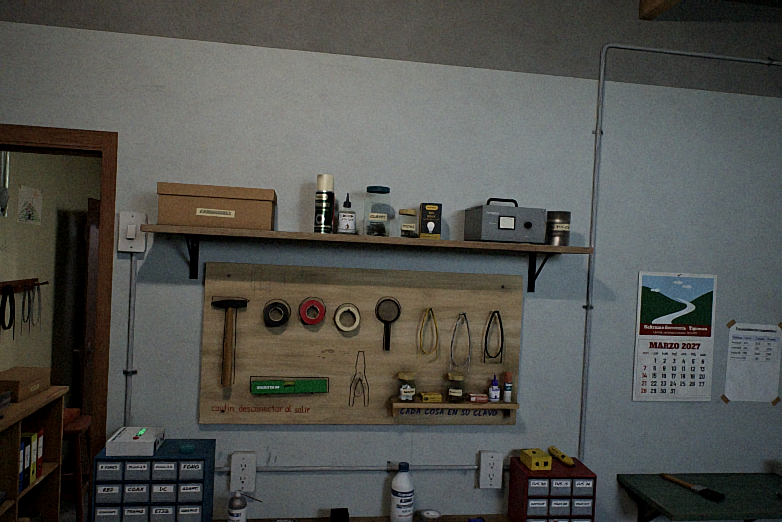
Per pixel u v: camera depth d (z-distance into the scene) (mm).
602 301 1901
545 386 1878
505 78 1835
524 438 1872
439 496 1834
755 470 1999
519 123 1845
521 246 1625
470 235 1724
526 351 1866
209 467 1593
